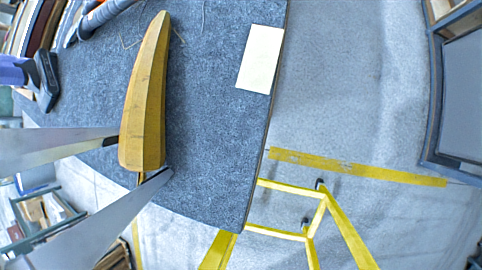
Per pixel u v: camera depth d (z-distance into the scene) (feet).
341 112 2.875
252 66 0.352
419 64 2.416
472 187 1.929
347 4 2.691
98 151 0.460
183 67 0.383
